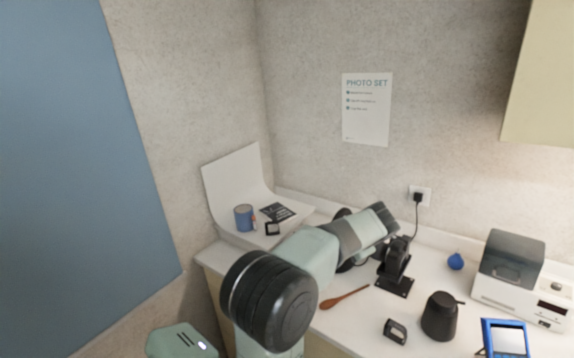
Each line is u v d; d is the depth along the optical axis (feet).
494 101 3.003
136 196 3.476
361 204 4.579
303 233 1.399
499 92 2.948
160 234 3.843
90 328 3.357
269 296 1.045
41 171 2.697
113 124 3.109
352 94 3.944
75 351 3.274
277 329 1.031
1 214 2.536
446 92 3.243
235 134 4.601
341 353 3.035
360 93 3.868
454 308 2.682
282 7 4.083
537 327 2.855
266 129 5.163
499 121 3.043
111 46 2.941
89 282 3.244
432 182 3.741
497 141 3.124
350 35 3.654
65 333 3.152
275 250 1.314
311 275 1.216
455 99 3.215
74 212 2.984
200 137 4.086
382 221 1.868
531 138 2.048
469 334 2.862
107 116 3.046
